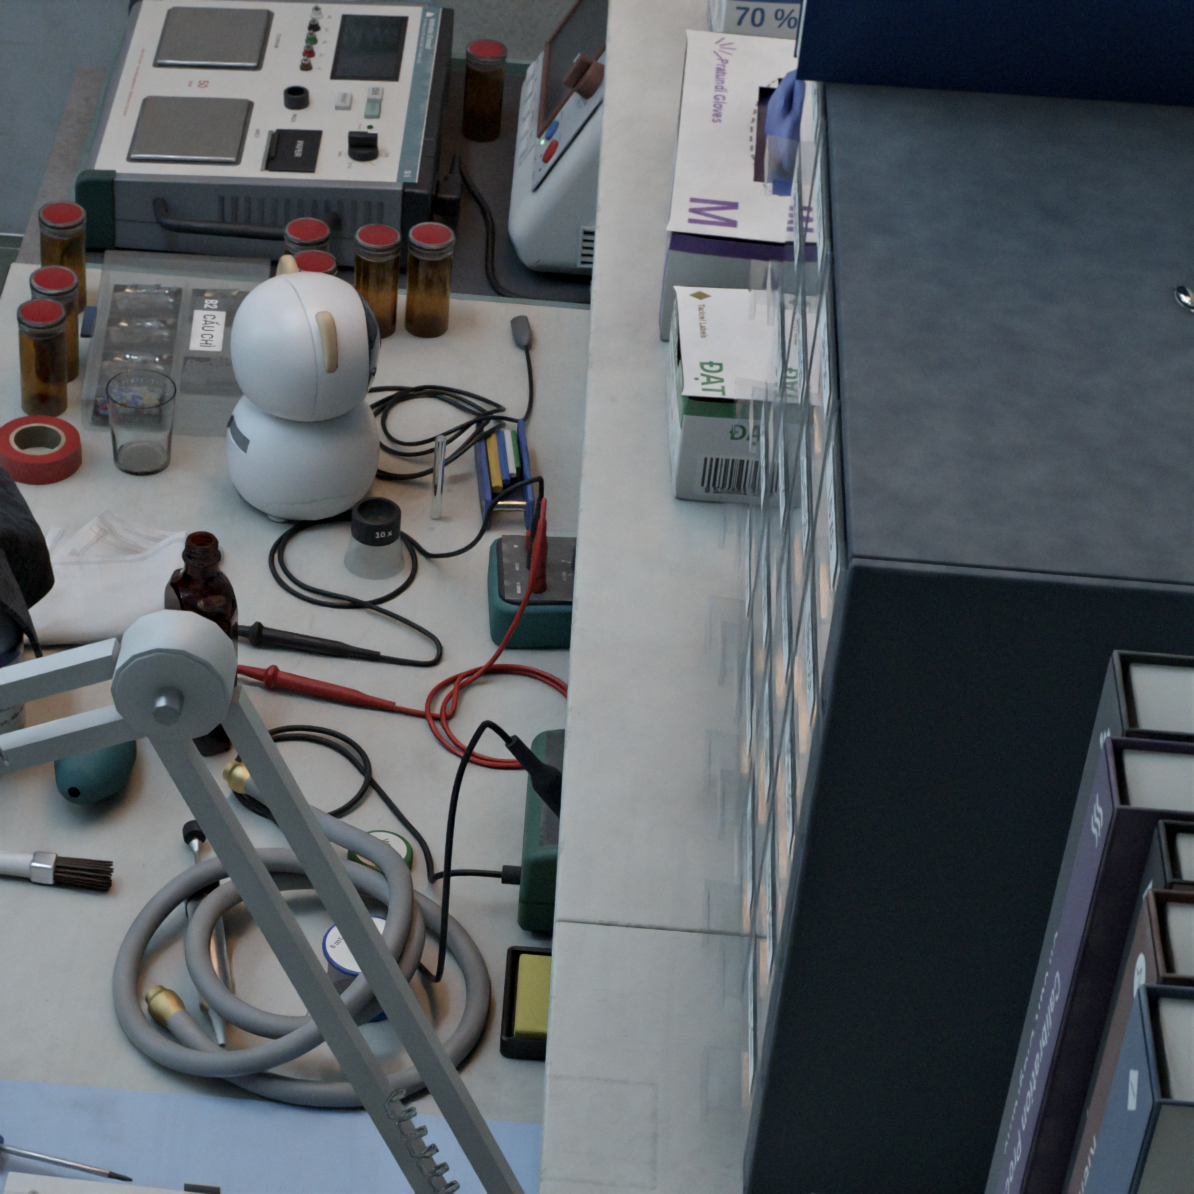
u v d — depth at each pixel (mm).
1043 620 1101
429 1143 1920
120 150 2751
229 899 2026
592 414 1722
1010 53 1333
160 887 2077
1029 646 1108
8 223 4352
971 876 1176
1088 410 1170
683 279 1752
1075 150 1313
